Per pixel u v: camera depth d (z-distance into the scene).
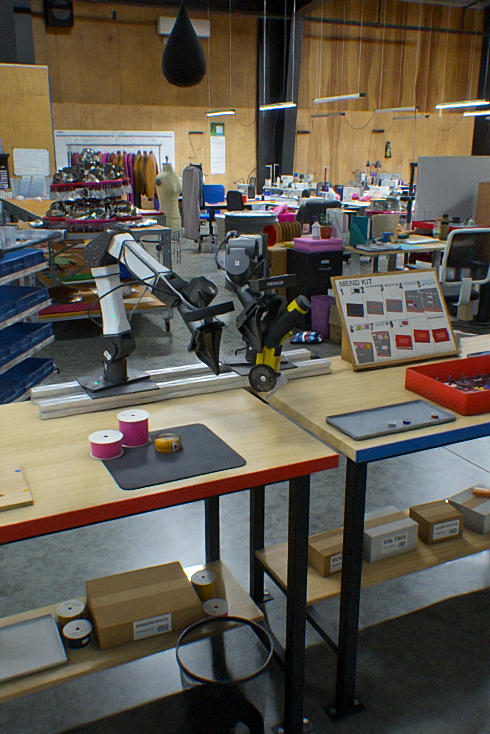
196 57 5.595
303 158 16.330
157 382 2.120
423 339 2.394
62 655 1.909
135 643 1.960
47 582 2.603
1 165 11.755
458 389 2.056
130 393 1.936
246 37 14.976
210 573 2.166
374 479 3.413
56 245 9.946
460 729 1.945
